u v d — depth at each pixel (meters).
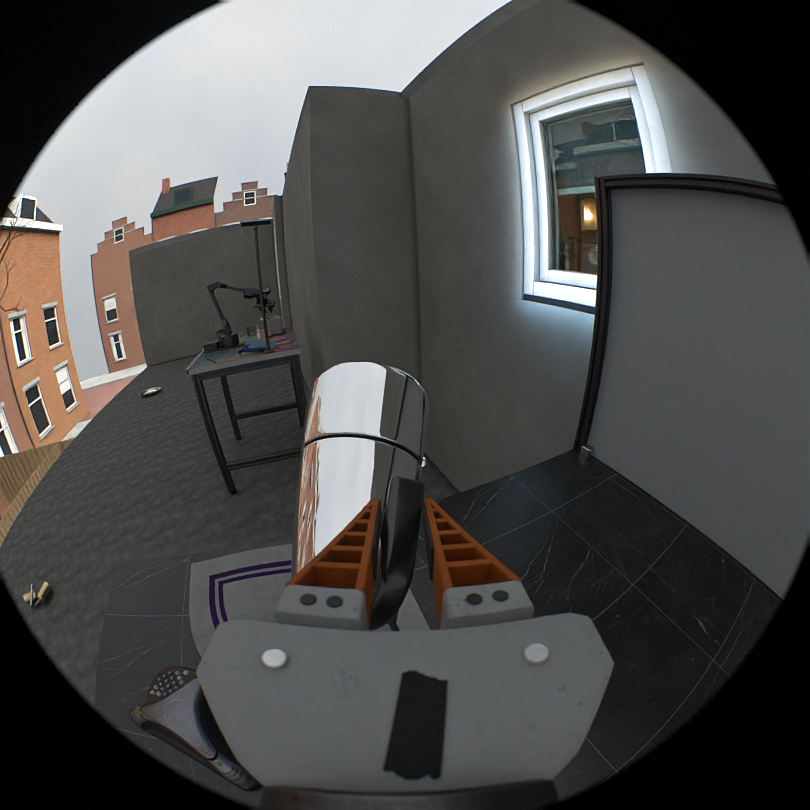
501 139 0.891
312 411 0.219
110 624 0.306
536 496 0.680
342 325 1.772
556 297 0.937
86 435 2.592
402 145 1.474
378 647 0.054
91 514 1.472
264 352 1.658
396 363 1.988
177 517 1.620
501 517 0.632
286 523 1.659
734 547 0.347
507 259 1.096
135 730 0.134
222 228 5.062
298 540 0.172
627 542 0.499
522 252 1.021
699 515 0.460
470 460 1.671
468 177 1.149
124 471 2.019
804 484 0.187
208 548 1.426
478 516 0.642
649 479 0.612
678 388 0.514
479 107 0.908
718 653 0.183
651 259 0.506
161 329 5.252
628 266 0.573
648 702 0.185
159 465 2.143
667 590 0.361
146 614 0.361
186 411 3.147
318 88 1.213
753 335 0.309
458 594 0.075
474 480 1.664
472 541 0.106
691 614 0.289
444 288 1.576
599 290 0.651
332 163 1.393
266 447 2.429
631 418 0.657
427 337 1.875
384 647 0.054
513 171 0.910
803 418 0.203
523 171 0.878
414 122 1.375
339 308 1.730
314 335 2.080
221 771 0.125
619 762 0.111
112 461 2.141
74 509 1.464
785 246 0.174
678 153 0.360
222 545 1.461
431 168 1.381
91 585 0.952
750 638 0.155
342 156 1.393
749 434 0.340
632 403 0.649
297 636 0.055
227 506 1.764
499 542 0.568
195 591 0.441
